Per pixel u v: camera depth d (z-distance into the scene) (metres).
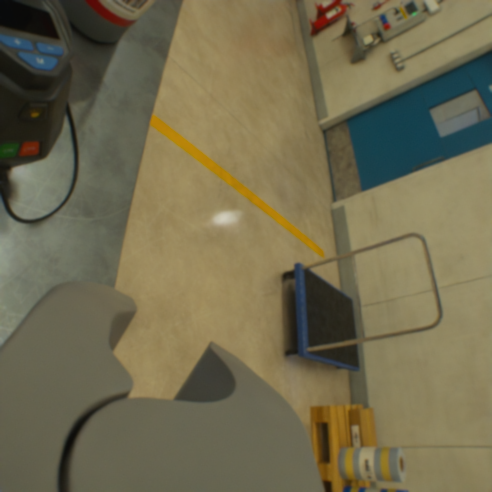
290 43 4.404
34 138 0.196
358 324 2.872
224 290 1.788
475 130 2.935
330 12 4.658
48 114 0.187
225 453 0.058
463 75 3.220
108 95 0.360
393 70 3.705
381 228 3.089
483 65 3.112
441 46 3.391
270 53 3.566
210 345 0.127
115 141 0.352
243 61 2.892
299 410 2.019
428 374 2.361
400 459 1.826
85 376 0.055
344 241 3.286
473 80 3.126
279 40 4.023
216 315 1.682
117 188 0.338
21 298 0.234
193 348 1.497
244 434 0.068
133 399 0.057
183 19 2.272
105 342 0.070
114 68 0.379
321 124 4.125
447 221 2.708
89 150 0.321
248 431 0.070
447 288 2.513
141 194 1.514
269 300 2.104
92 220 0.304
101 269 0.297
